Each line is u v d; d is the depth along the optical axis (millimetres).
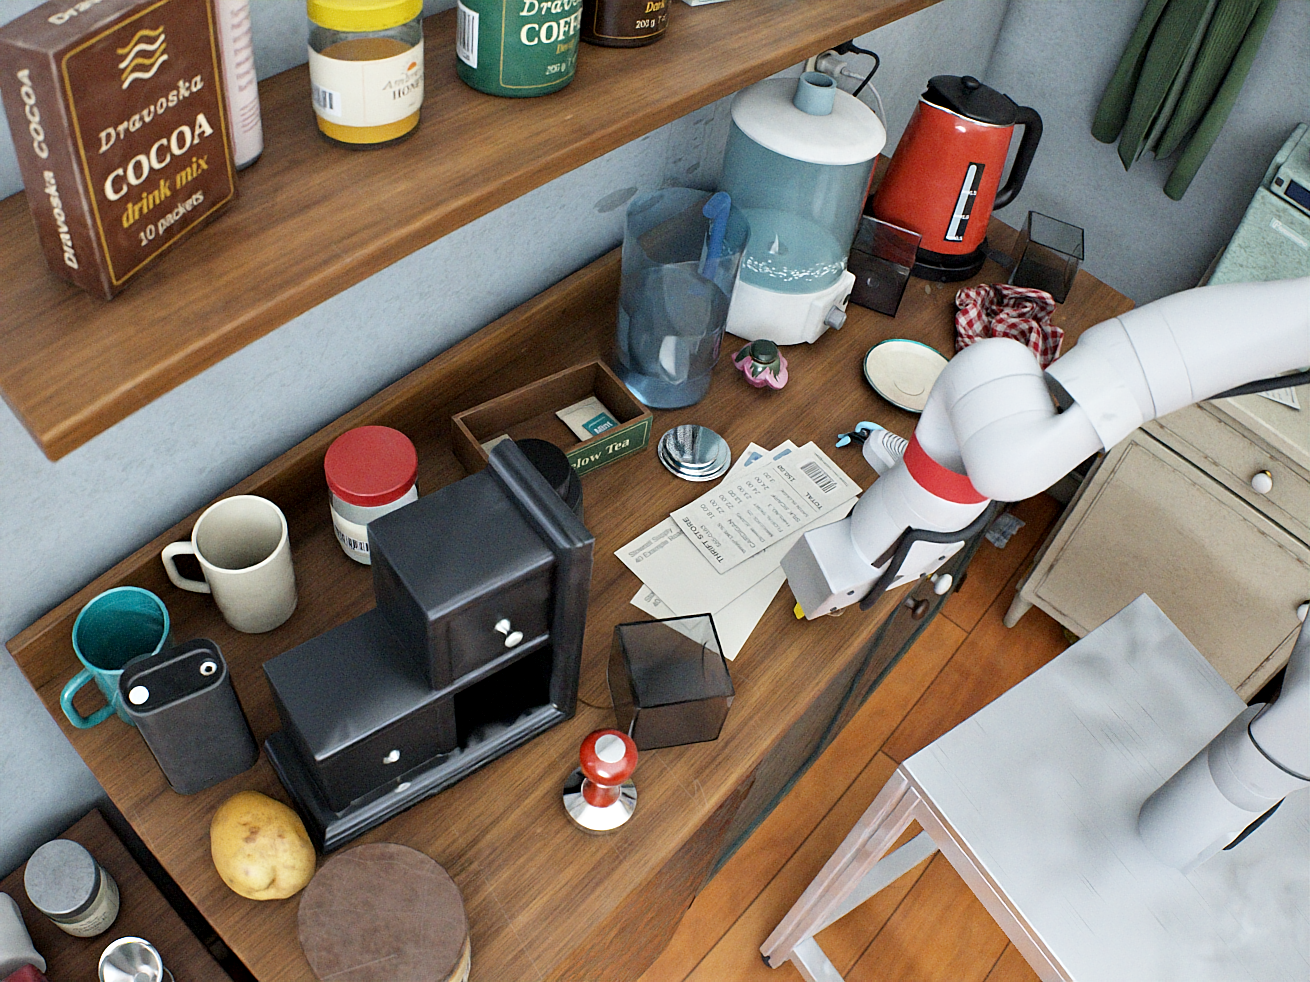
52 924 881
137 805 746
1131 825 998
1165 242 1789
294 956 691
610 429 995
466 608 665
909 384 1157
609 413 1062
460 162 631
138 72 462
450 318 1037
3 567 740
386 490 846
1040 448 614
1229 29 1382
